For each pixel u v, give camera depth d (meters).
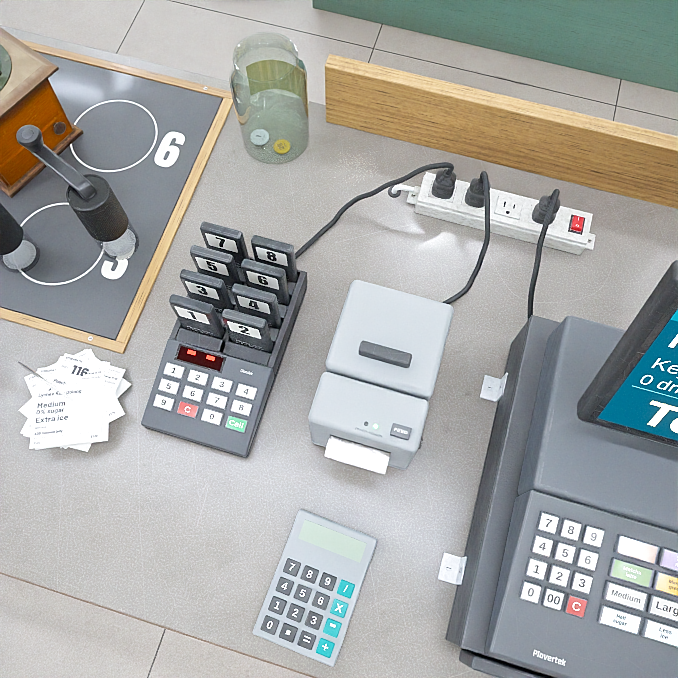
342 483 0.773
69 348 0.829
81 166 0.918
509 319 0.846
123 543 0.748
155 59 2.142
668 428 0.573
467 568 0.698
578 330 0.665
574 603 0.597
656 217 0.899
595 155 0.854
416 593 0.731
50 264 0.865
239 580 0.735
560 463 0.618
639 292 0.860
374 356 0.684
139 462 0.780
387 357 0.681
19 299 0.848
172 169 0.917
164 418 0.769
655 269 0.872
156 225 0.886
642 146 0.816
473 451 0.787
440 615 0.724
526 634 0.602
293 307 0.800
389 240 0.885
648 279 0.867
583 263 0.874
